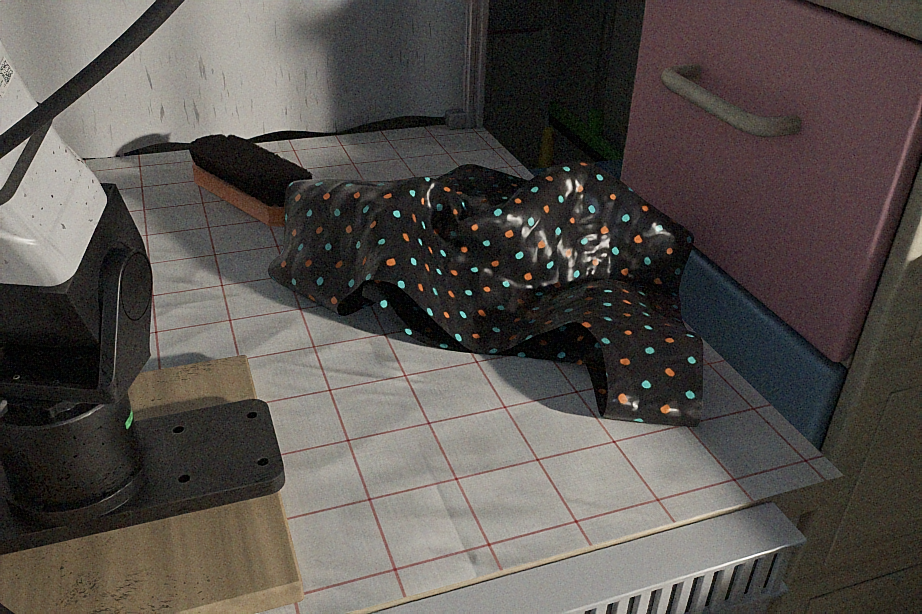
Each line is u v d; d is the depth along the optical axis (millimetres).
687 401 504
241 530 415
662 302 622
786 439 508
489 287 626
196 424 465
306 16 844
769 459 493
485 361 565
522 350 574
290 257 617
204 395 502
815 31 562
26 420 377
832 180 568
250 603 385
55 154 339
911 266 538
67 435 381
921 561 763
